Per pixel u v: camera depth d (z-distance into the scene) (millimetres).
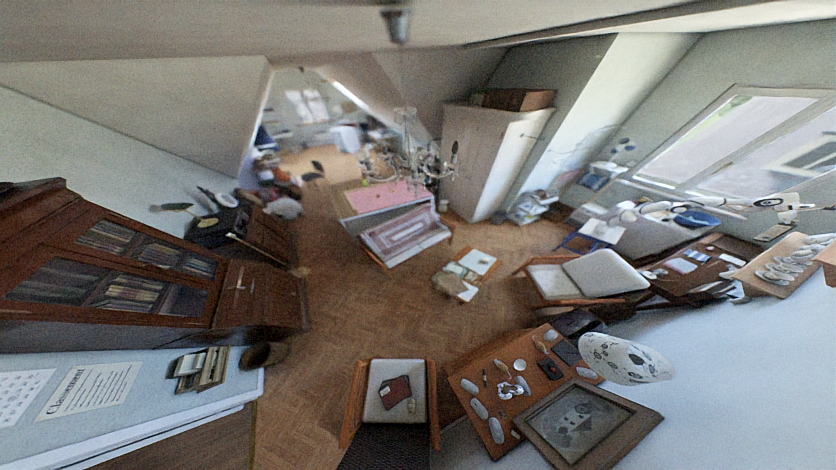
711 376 801
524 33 1089
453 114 2326
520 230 3060
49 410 758
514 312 2051
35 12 414
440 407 1502
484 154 2206
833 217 1493
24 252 719
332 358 1796
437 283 2049
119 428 886
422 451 975
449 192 3372
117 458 1373
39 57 940
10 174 980
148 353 1107
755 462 494
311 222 3490
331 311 2155
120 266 957
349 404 1151
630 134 2098
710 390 743
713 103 1708
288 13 517
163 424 1011
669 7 694
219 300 1349
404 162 914
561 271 1961
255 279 1690
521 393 967
